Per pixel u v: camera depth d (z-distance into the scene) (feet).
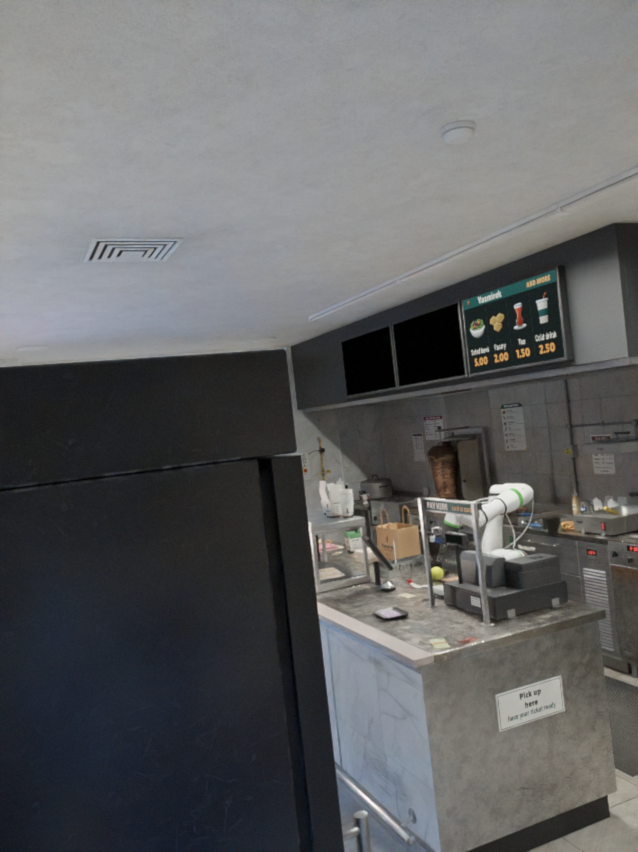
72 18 5.097
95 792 3.042
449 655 9.507
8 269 11.702
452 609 11.428
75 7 4.975
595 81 7.069
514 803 9.845
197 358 3.274
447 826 9.386
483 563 10.413
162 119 6.840
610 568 15.615
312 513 15.406
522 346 15.374
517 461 21.569
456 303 17.344
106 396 3.111
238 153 7.875
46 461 3.008
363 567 15.366
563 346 14.288
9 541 2.943
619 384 17.782
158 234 10.632
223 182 8.731
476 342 16.796
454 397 24.132
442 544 14.027
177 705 3.188
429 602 11.760
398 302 19.627
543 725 10.080
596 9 5.749
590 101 7.537
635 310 13.212
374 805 10.397
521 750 9.920
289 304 18.007
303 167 8.520
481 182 9.852
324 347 24.806
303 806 3.446
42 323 16.905
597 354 13.761
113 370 3.126
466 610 11.287
